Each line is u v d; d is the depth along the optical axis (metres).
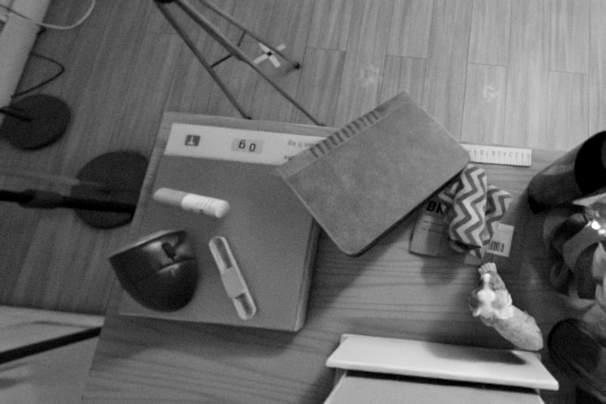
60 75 1.305
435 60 1.343
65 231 1.184
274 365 0.433
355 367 0.343
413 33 1.367
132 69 1.315
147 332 0.439
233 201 0.441
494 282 0.409
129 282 0.370
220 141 0.462
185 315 0.411
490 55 1.351
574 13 1.397
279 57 1.335
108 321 0.441
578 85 1.330
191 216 0.436
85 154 1.242
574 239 0.400
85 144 1.250
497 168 0.491
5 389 0.659
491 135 1.281
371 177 0.420
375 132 0.450
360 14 1.381
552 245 0.470
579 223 0.452
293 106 1.293
